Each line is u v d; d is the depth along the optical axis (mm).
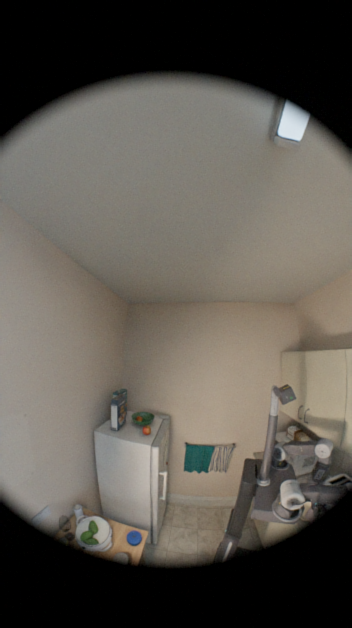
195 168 344
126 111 166
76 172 322
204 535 597
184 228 634
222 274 1043
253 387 1345
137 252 831
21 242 472
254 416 1258
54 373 706
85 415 918
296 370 1053
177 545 502
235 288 1262
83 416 894
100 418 1099
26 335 546
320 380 740
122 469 791
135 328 1744
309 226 461
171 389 1498
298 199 359
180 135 240
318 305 1058
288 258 732
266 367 1368
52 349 711
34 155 210
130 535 373
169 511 936
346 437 387
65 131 179
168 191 441
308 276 874
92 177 356
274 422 534
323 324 992
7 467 266
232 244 711
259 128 178
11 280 454
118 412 1023
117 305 1549
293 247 629
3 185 254
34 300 594
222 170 337
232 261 867
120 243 744
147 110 169
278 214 459
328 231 441
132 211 534
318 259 660
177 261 920
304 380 922
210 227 612
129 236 692
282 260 765
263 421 1220
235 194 421
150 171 360
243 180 357
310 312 1181
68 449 667
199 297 1546
